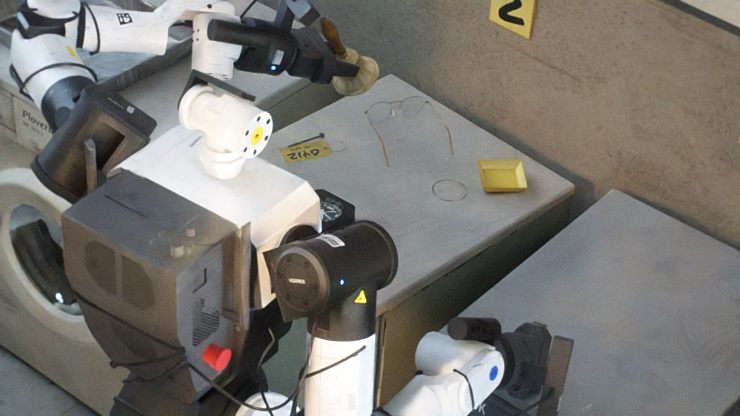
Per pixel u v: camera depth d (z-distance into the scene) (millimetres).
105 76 3267
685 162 3035
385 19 3398
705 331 2795
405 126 3209
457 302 2995
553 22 3095
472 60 3284
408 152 3144
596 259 2926
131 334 2244
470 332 2424
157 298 2129
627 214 3030
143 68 3249
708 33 2868
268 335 2336
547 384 2473
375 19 3419
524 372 2502
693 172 3033
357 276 2129
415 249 2923
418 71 3403
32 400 3746
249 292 2170
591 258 2927
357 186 3054
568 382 2681
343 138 3167
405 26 3368
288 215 2207
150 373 2307
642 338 2772
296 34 2740
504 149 3169
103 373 3573
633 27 2973
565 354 2467
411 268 2883
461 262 2929
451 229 2972
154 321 2159
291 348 3006
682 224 3017
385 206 3013
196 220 2165
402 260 2898
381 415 2322
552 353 2470
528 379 2496
